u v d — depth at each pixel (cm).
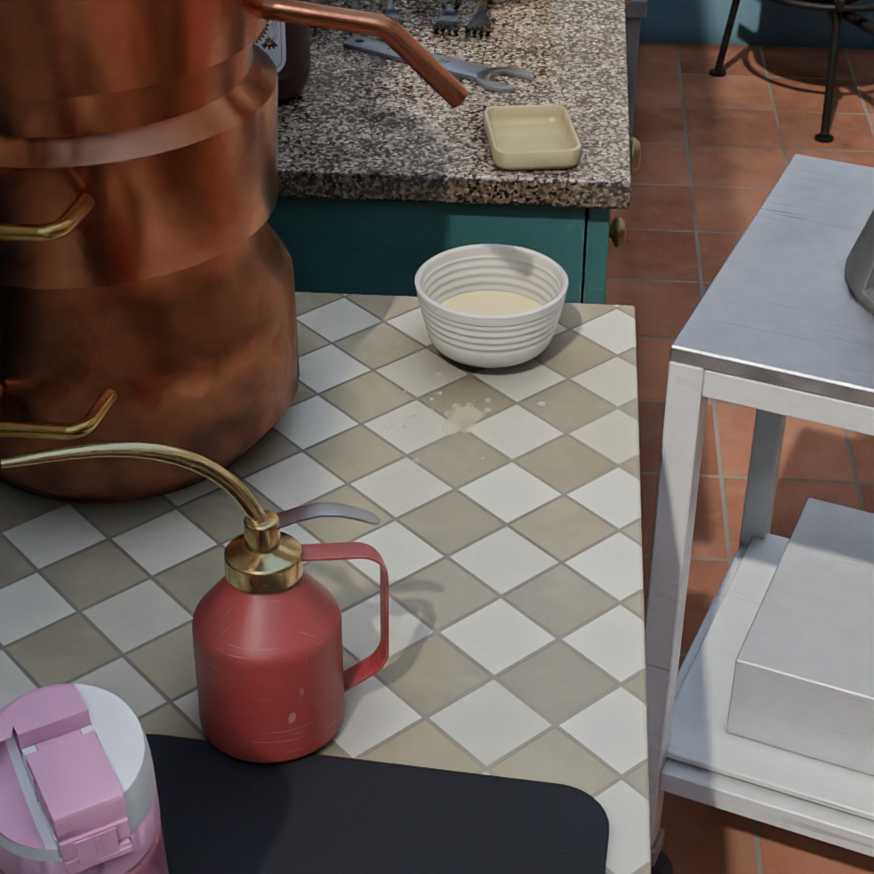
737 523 231.0
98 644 93.2
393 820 81.6
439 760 85.5
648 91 363.6
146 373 97.0
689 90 364.1
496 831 80.9
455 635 93.7
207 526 102.4
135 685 90.3
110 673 91.1
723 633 178.3
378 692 89.8
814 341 136.9
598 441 110.1
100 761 63.7
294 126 136.9
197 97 92.2
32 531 102.0
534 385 116.0
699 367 136.6
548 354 119.5
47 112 88.5
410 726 87.6
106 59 86.4
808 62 378.2
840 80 369.0
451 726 87.6
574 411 113.2
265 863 79.3
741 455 245.1
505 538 101.3
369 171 129.5
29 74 86.1
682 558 147.8
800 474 240.9
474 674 91.0
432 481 106.3
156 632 94.0
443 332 114.7
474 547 100.5
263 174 98.5
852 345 136.3
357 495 105.1
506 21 157.9
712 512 233.2
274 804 82.5
